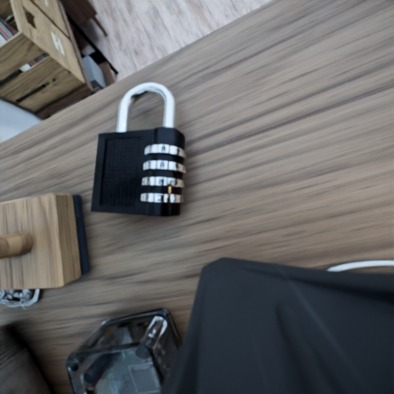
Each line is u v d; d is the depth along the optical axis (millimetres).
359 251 54
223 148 68
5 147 101
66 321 80
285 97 63
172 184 54
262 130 64
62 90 678
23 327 86
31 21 624
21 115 701
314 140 60
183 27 1108
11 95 638
